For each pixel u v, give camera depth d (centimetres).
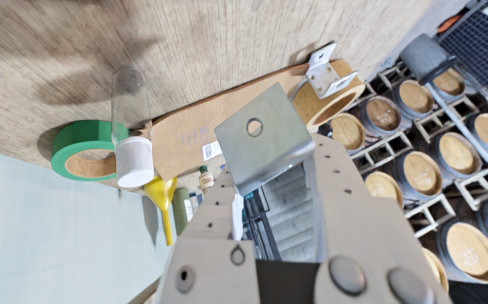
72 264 24.7
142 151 11.7
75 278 24.5
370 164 228.8
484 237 155.3
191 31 13.6
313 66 22.4
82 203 30.1
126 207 43.6
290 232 465.2
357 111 262.7
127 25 11.6
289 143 6.7
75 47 11.5
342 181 5.4
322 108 23.7
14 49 10.1
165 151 28.9
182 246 5.1
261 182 7.2
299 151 6.6
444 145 199.7
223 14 13.3
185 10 12.1
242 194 7.5
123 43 12.6
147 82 16.4
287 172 520.2
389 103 240.5
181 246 5.1
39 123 15.7
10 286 16.4
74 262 25.2
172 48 14.3
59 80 13.0
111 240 34.8
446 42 207.8
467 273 154.0
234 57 17.4
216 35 14.6
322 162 6.5
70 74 13.0
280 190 509.1
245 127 7.8
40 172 23.8
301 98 26.9
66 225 25.7
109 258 32.7
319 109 24.1
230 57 17.2
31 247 19.8
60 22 10.0
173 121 22.4
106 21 11.0
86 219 30.0
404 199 210.4
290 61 20.8
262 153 7.2
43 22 9.6
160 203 39.8
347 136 245.8
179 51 14.8
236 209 7.0
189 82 18.3
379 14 18.4
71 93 14.4
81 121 17.2
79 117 17.0
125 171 10.7
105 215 35.2
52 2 9.1
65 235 25.1
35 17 9.3
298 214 474.0
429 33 213.6
